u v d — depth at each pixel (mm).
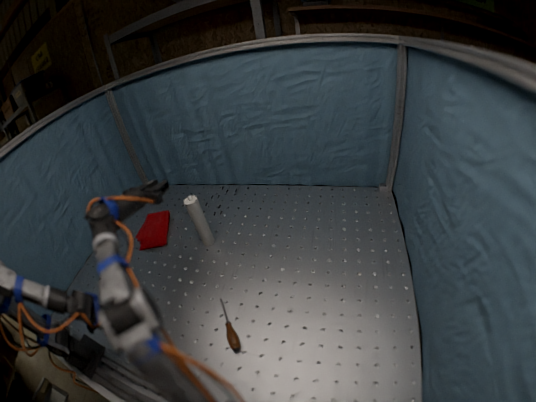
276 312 664
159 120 1050
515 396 123
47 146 676
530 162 190
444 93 439
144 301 306
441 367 357
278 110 924
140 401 423
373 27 1061
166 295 742
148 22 824
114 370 514
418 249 659
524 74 150
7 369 791
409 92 702
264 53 780
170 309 698
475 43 905
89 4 1059
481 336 259
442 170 499
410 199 772
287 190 1123
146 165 1263
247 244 906
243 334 618
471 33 874
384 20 1015
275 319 646
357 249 806
